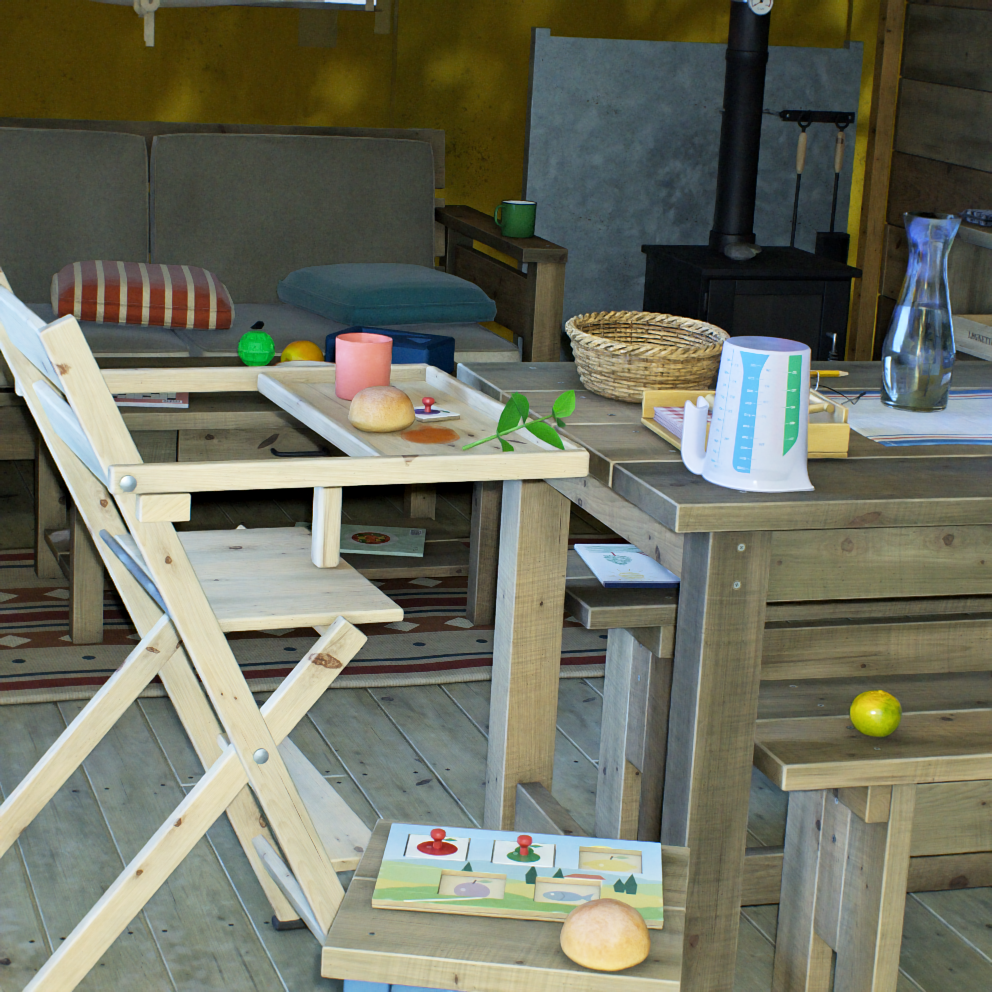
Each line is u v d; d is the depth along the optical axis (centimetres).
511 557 319.1
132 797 363.8
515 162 621.4
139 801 362.3
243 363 478.8
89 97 583.4
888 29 634.3
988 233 504.8
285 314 557.3
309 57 597.8
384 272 553.5
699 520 248.2
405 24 603.5
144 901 262.2
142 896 261.9
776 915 333.2
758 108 582.6
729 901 266.1
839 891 281.8
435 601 476.2
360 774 379.1
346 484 253.6
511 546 319.0
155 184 574.2
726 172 586.0
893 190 642.4
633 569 336.4
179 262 574.8
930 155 622.3
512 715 322.9
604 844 233.3
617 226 613.5
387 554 468.0
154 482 245.5
